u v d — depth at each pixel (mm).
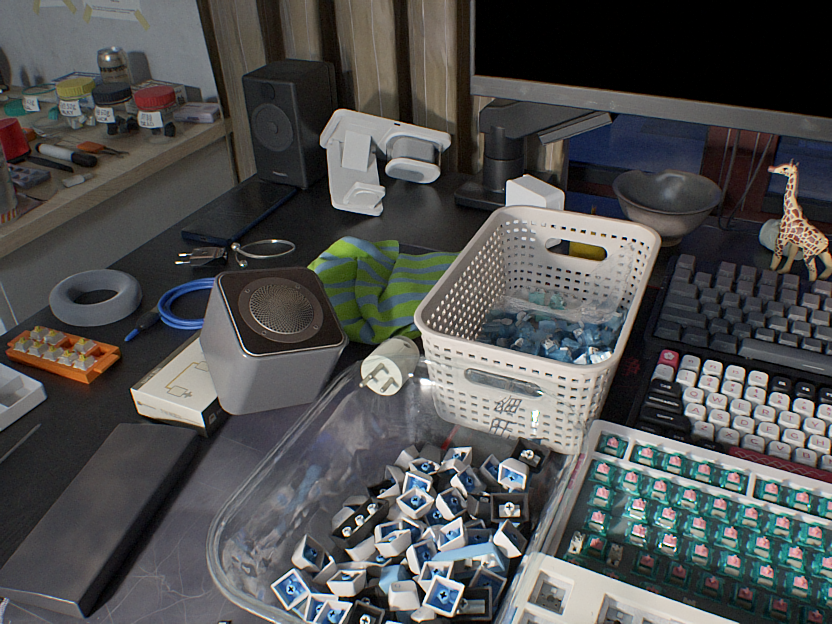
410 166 934
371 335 660
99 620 449
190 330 716
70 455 576
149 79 1286
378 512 465
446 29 929
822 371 581
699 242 826
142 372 663
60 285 757
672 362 591
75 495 519
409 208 922
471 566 423
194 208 1227
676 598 418
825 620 398
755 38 564
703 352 614
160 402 586
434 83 980
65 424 607
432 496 492
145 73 1341
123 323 730
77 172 1065
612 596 390
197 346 641
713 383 567
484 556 422
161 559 487
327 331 573
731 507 461
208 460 564
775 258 722
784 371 589
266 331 549
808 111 574
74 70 1424
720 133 1012
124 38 1319
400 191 964
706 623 371
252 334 542
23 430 602
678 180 846
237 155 1276
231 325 541
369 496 510
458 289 608
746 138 996
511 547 417
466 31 997
